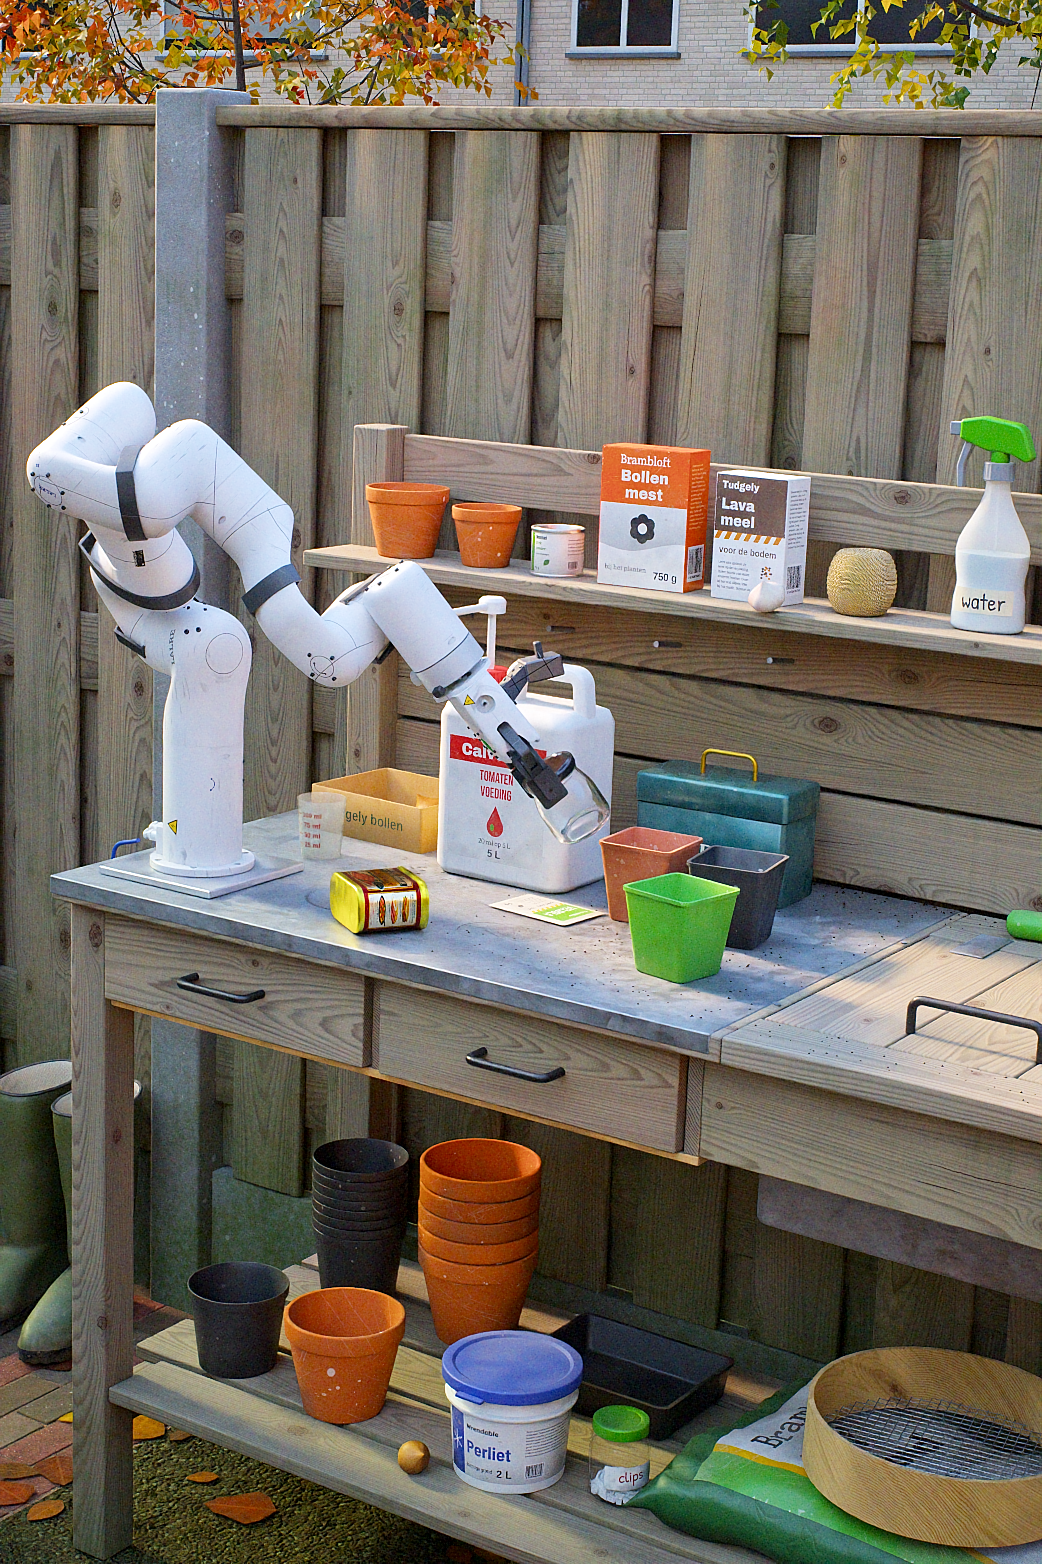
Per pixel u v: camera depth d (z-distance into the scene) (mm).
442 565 3152
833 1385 2824
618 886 2823
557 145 3209
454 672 2670
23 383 3773
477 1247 3162
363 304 3387
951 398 2923
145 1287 3949
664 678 3123
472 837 2983
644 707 3147
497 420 3293
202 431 2669
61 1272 3884
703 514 3005
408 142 3302
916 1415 2893
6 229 3764
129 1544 3170
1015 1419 2845
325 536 3530
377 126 3319
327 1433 2988
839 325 2990
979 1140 2347
